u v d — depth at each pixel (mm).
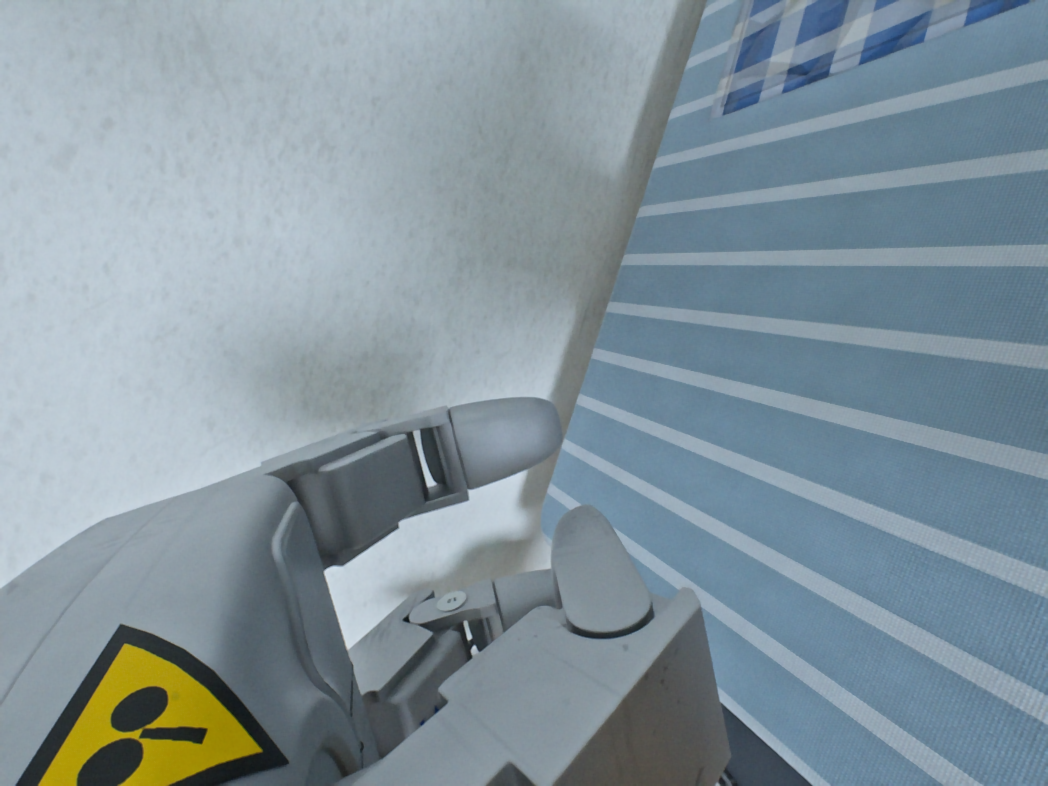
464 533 437
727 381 295
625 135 432
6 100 222
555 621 68
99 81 237
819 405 249
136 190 254
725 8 366
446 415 118
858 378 236
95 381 264
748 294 296
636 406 352
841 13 286
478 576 460
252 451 318
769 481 261
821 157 277
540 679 57
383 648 116
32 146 230
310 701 52
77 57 231
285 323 311
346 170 309
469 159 354
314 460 96
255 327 302
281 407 322
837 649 219
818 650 225
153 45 245
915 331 221
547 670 58
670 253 357
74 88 233
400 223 337
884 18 264
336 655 75
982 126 217
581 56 387
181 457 296
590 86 398
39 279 242
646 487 329
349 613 389
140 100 247
